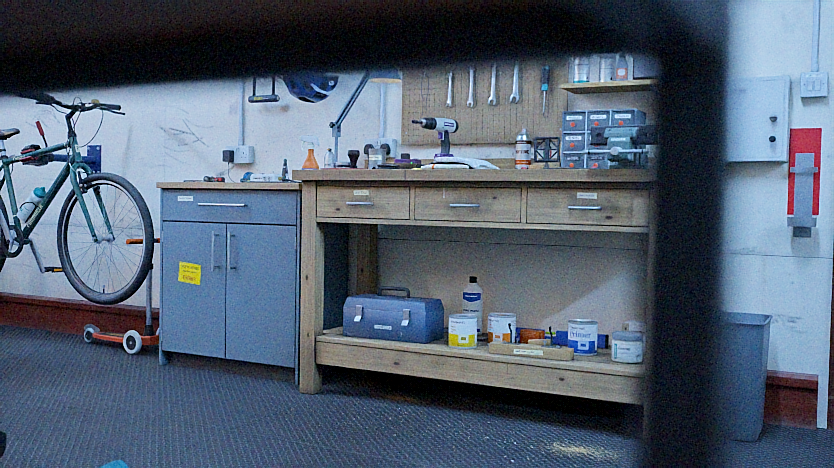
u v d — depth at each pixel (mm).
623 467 2487
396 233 3771
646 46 226
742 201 3086
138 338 4090
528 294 3484
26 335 4629
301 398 3278
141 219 3910
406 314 3225
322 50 292
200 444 2640
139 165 4498
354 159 3376
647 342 240
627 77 3144
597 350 3134
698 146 232
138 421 2897
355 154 3366
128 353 4153
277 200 3531
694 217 233
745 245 3085
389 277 3793
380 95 3766
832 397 2947
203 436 2729
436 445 2677
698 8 190
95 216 4663
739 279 3097
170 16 292
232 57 311
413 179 3068
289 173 4038
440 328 3330
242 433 2773
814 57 2942
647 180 239
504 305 3535
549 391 2888
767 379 3010
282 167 4057
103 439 2674
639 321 241
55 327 4780
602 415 3099
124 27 313
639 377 241
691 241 233
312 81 301
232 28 311
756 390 2760
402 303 3253
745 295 3089
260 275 3582
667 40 215
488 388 3517
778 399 3009
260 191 3571
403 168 3286
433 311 3265
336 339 3288
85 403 3135
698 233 232
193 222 3765
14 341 4432
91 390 3347
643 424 241
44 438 2673
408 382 3605
